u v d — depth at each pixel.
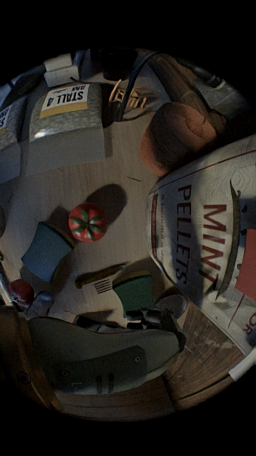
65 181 0.182
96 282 0.216
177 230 0.100
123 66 0.087
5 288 0.184
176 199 0.097
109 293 0.223
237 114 0.051
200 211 0.069
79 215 0.152
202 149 0.099
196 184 0.070
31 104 0.130
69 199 0.188
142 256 0.217
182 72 0.070
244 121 0.050
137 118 0.172
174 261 0.108
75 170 0.181
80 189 0.187
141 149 0.170
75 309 0.222
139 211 0.204
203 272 0.068
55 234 0.168
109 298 0.225
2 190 0.165
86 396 0.247
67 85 0.130
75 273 0.209
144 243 0.214
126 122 0.172
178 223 0.098
